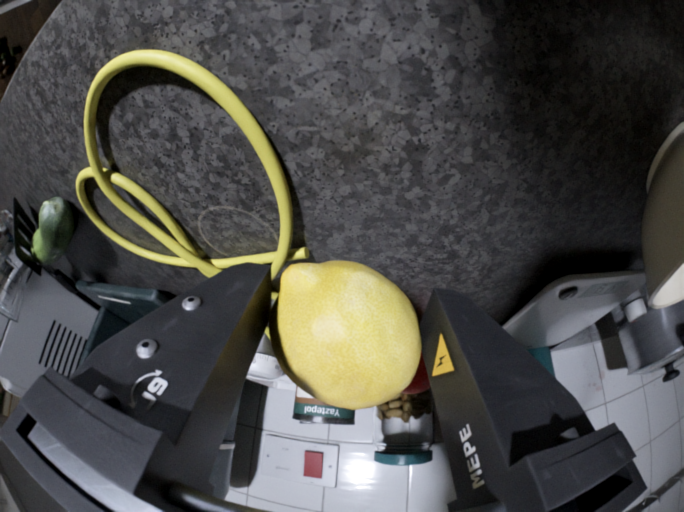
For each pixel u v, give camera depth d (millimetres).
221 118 95
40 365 213
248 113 89
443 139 99
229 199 134
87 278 279
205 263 168
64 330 296
